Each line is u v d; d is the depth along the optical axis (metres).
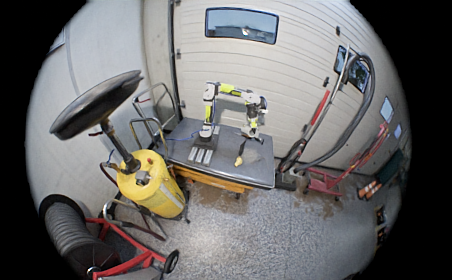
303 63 0.665
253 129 0.700
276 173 1.233
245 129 0.774
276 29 0.533
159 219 0.919
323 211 0.926
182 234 0.847
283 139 1.307
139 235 0.747
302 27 0.429
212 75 0.988
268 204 1.093
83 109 0.118
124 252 0.548
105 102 0.168
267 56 0.740
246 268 0.616
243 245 0.794
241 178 0.768
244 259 0.688
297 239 0.760
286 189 1.176
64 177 0.297
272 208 1.056
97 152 0.683
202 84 1.076
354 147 0.959
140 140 1.303
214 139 0.933
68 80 0.222
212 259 0.692
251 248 0.767
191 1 0.445
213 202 1.111
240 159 0.826
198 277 0.540
